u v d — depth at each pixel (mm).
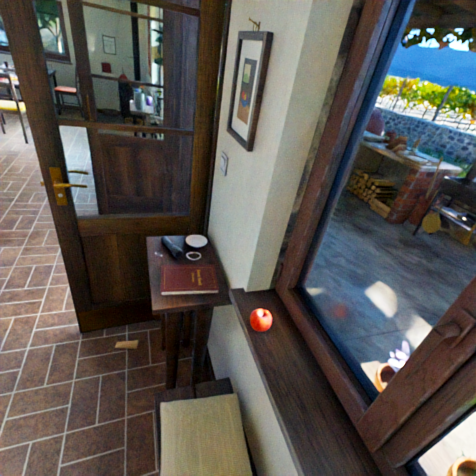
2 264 2224
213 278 1222
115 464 1320
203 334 1335
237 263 1174
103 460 1326
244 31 920
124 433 1423
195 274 1225
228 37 1139
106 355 1738
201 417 991
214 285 1187
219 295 1174
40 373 1598
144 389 1608
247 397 1140
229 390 1214
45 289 2085
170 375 1451
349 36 686
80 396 1531
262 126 884
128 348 1797
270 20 804
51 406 1473
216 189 1423
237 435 979
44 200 3080
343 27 671
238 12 1026
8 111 4065
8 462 1273
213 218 1508
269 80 826
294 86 712
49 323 1861
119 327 1913
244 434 1087
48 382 1565
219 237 1415
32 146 4256
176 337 1286
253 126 908
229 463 901
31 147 4219
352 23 672
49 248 2458
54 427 1402
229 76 1151
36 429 1385
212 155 1423
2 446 1315
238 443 961
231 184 1196
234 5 1060
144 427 1456
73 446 1352
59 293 2074
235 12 1054
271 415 930
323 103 760
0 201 2932
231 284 1266
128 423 1460
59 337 1791
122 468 1312
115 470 1303
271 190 867
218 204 1402
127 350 1785
